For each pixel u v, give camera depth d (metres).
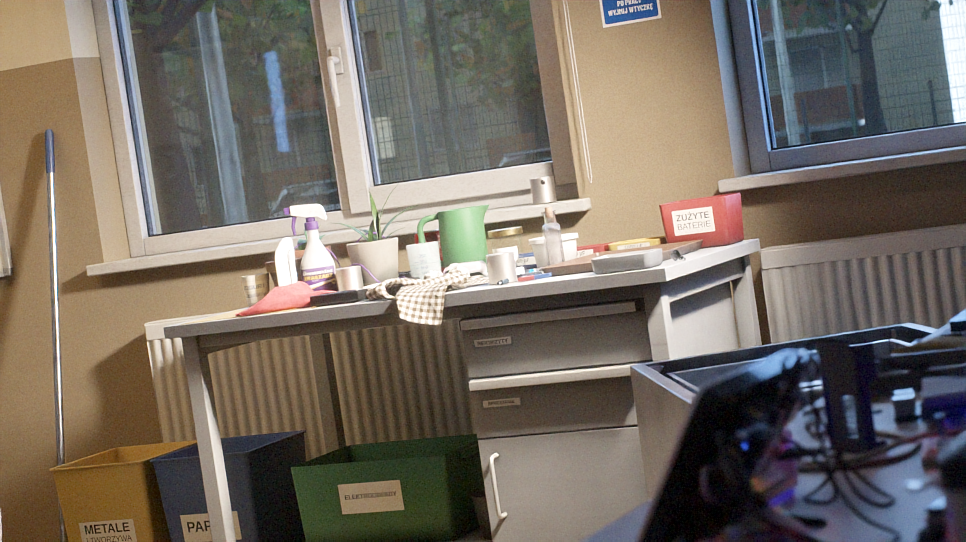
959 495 1.095
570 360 4.482
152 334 5.686
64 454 5.747
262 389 5.567
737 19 5.186
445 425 5.365
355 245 5.070
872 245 4.875
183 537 5.258
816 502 1.560
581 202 5.210
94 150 5.866
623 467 4.458
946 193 4.898
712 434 1.376
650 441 3.848
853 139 5.102
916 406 1.951
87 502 5.358
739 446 1.350
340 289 5.012
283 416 5.556
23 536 6.050
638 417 3.970
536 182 5.277
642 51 5.160
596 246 4.955
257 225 5.785
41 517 6.019
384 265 5.072
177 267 5.754
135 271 5.810
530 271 4.741
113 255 5.891
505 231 4.903
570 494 4.513
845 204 4.996
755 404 1.422
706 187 5.129
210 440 4.842
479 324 4.530
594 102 5.223
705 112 5.111
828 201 5.011
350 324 4.676
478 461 5.040
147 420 5.842
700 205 4.818
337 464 4.976
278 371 5.542
